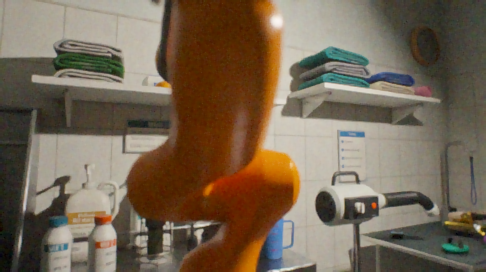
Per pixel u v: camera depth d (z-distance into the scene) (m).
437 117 2.371
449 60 2.445
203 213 0.426
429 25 2.430
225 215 0.431
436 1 2.505
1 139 1.123
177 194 0.388
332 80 1.579
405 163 2.154
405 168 2.149
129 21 1.386
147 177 0.406
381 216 2.004
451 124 2.411
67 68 1.071
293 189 0.444
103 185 1.194
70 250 0.837
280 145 1.695
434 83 2.391
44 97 1.185
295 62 1.789
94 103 1.293
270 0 0.258
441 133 2.377
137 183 0.411
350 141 1.913
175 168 0.370
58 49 1.051
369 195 1.224
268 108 0.301
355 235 1.261
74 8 1.288
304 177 1.750
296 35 1.811
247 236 0.421
